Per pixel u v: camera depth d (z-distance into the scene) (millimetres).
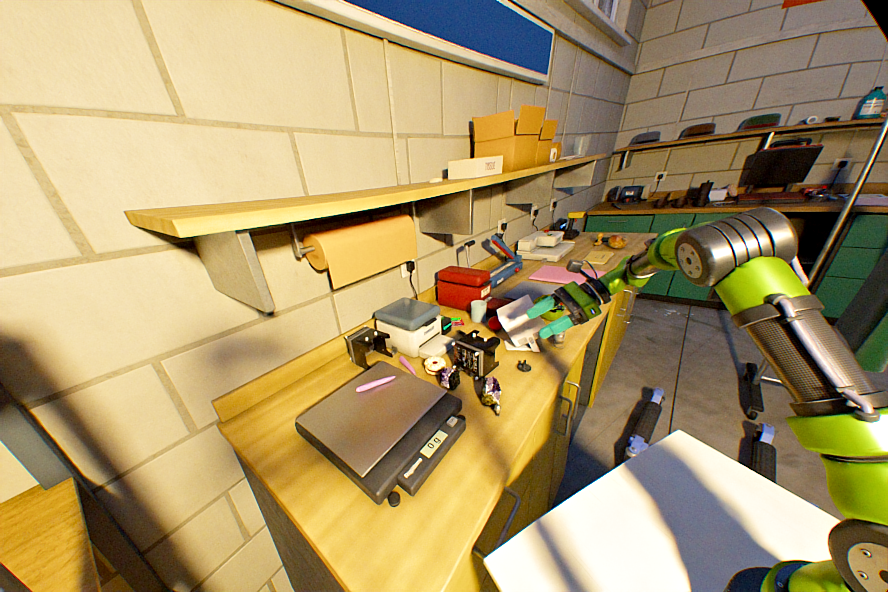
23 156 516
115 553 699
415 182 1178
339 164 914
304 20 774
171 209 592
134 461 712
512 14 1325
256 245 787
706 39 2827
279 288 855
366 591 473
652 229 2969
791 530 504
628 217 3041
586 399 1799
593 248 1992
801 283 338
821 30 2456
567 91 2097
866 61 2400
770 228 346
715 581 452
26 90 504
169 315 690
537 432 837
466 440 689
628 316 2338
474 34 1171
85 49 538
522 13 1386
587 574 462
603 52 2325
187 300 707
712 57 2841
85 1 528
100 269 601
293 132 801
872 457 284
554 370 893
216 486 863
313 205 580
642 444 1590
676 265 435
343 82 877
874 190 2585
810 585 327
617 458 1637
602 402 1988
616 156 3444
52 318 574
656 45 3010
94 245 589
